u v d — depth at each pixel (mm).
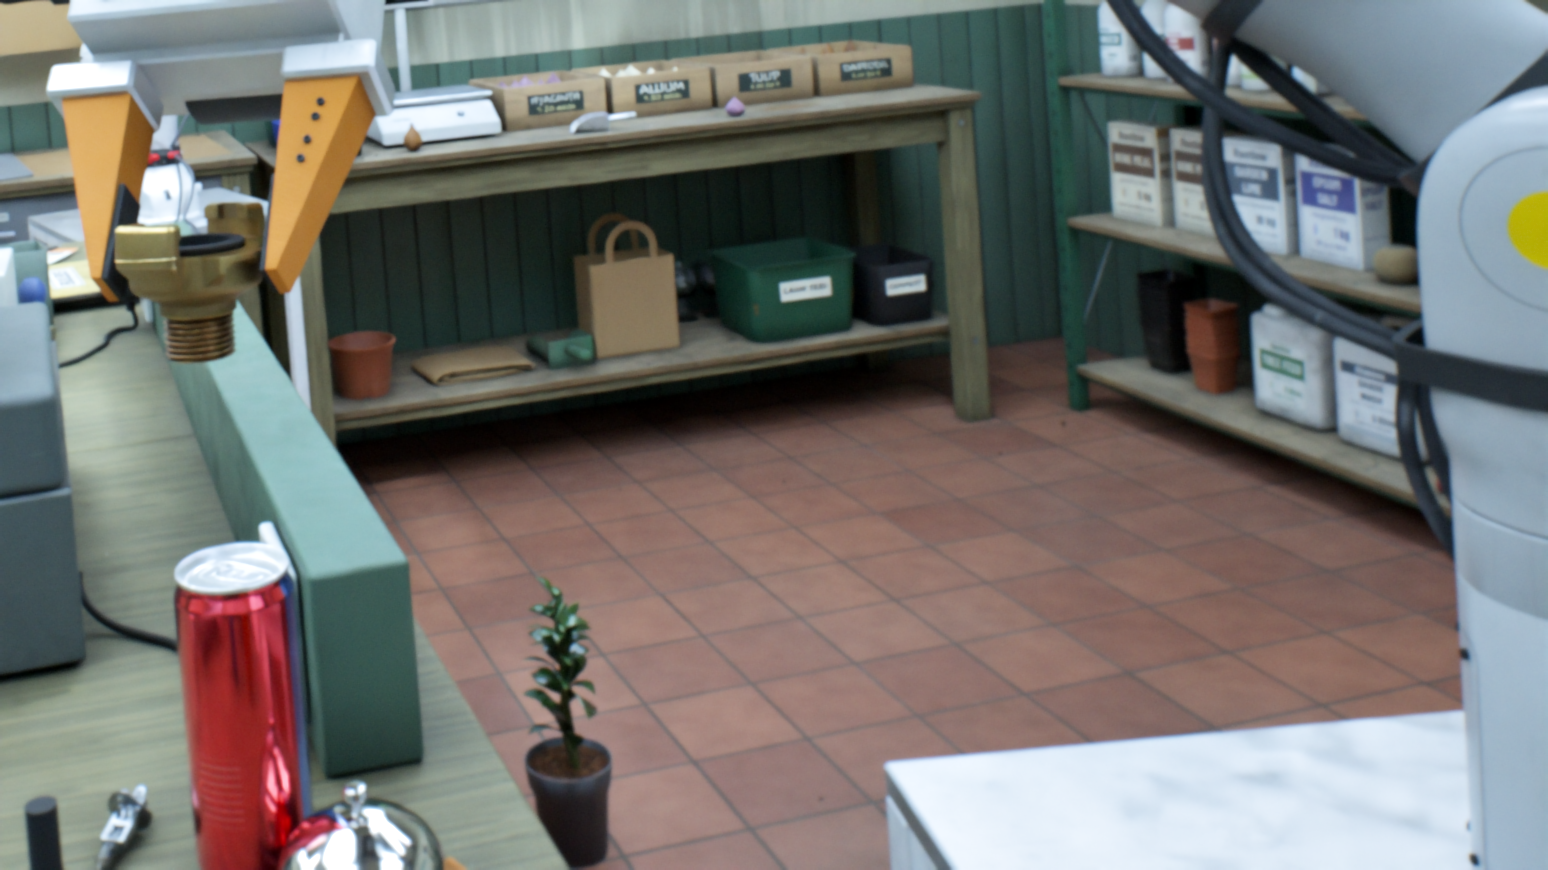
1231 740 762
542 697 2270
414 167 3665
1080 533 3271
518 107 3946
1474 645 600
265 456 1011
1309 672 2637
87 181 479
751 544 3351
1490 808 597
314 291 3629
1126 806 715
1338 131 675
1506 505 578
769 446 3946
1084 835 696
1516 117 565
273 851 724
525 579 3266
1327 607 2860
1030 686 2665
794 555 3277
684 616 3035
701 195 4439
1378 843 674
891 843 765
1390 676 2603
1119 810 712
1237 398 3665
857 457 3819
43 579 965
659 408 4319
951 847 695
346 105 471
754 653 2862
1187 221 3747
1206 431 3803
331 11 479
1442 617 2789
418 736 831
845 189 4535
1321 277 3233
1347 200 3282
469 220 4295
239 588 720
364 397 3808
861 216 4454
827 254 4189
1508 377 567
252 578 740
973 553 3215
